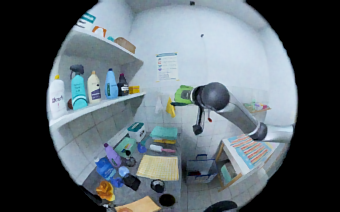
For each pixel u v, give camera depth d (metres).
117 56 0.401
